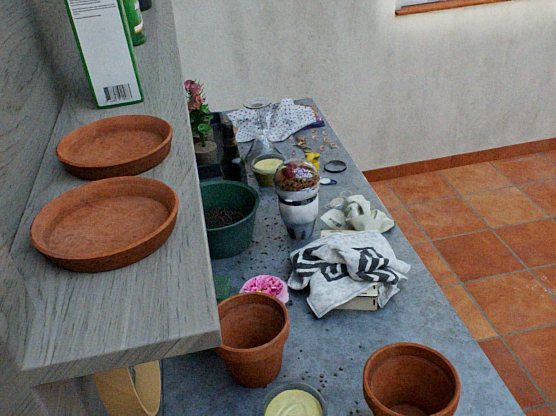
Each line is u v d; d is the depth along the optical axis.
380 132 2.828
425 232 2.573
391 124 2.815
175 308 0.387
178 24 2.326
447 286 2.257
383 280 0.969
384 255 1.032
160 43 0.942
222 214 1.246
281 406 0.797
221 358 0.932
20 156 0.537
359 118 2.756
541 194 2.760
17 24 0.607
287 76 2.553
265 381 0.865
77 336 0.372
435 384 0.772
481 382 0.851
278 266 1.124
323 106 2.677
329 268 1.023
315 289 0.989
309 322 0.985
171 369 0.921
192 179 0.540
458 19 2.571
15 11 0.609
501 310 2.122
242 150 1.576
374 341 0.936
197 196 0.512
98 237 0.460
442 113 2.841
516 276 2.274
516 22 2.640
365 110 2.738
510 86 2.834
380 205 1.282
